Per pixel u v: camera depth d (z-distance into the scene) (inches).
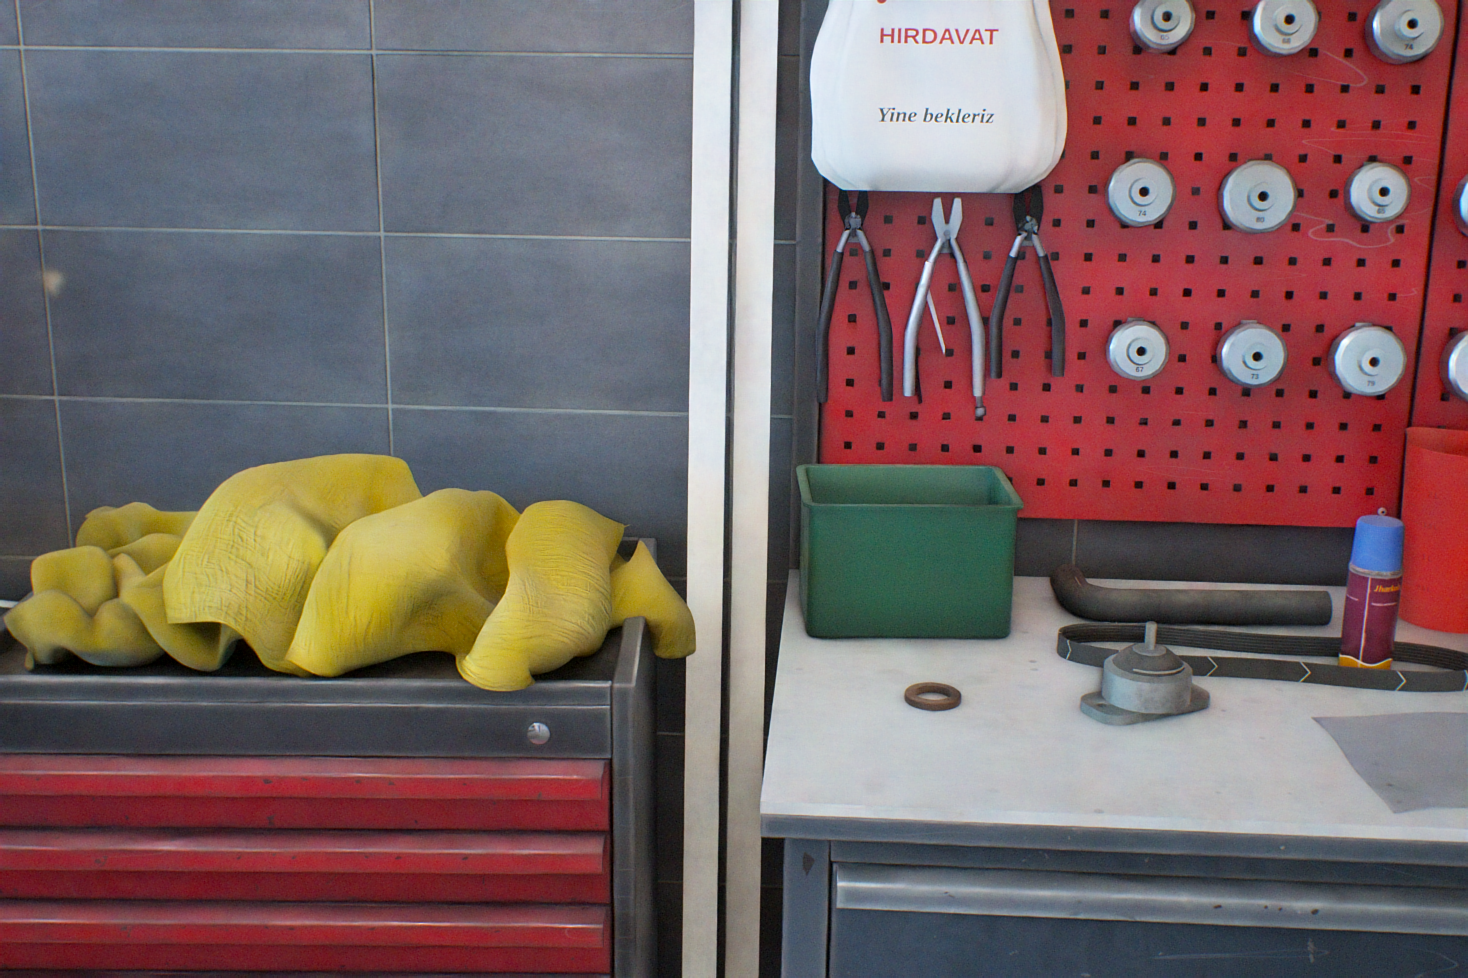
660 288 78.70
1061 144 73.15
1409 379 76.71
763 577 78.31
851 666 68.65
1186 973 58.44
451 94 76.97
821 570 70.74
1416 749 61.36
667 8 75.33
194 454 82.40
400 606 62.71
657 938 87.75
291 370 80.94
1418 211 74.73
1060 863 57.57
